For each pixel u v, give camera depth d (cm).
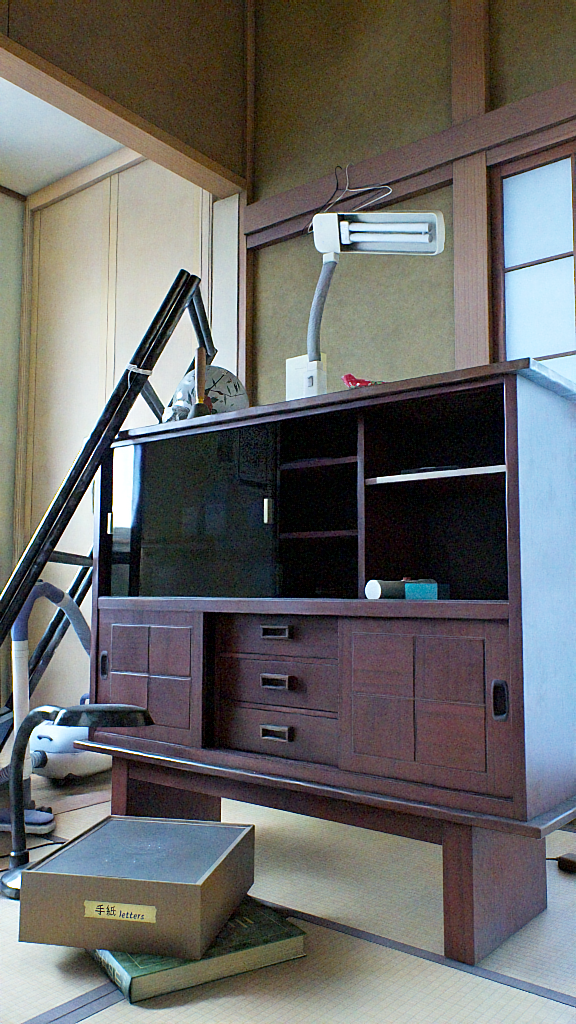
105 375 336.8
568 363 219.5
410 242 174.4
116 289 337.1
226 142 288.6
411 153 248.6
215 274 299.0
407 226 171.1
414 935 141.5
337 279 269.5
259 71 298.8
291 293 281.4
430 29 254.3
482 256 233.1
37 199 373.4
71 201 361.2
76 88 236.0
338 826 206.7
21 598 183.1
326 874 171.6
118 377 332.1
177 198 317.8
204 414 185.9
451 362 241.0
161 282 320.0
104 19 247.8
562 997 120.3
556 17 228.7
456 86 242.6
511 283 231.5
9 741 321.2
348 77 272.9
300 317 278.1
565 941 139.6
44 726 250.7
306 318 276.5
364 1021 113.2
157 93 263.4
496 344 230.6
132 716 154.3
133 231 333.0
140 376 187.9
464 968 129.2
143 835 151.5
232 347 290.9
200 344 239.6
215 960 125.2
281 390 281.0
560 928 144.9
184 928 124.4
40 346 367.8
